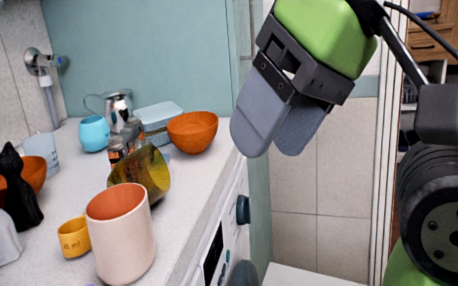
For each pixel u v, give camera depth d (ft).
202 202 1.901
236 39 2.832
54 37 3.228
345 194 4.496
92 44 3.144
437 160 0.891
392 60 3.815
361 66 0.926
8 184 1.804
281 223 4.890
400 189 0.966
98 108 3.342
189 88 3.020
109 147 2.014
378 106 4.014
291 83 0.774
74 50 3.214
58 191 2.191
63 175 2.374
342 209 4.572
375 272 4.663
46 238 1.785
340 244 4.739
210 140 2.363
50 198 2.127
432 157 0.913
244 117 0.869
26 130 3.027
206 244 2.057
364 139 4.213
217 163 2.278
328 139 4.331
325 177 4.498
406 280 0.967
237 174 2.742
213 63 2.890
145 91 3.147
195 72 2.959
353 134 4.229
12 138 2.904
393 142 4.088
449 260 0.861
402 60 0.725
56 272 1.561
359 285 2.032
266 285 2.098
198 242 1.938
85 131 2.561
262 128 0.830
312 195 4.627
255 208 3.717
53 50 3.274
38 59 3.024
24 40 3.011
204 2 2.755
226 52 2.831
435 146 0.950
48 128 3.253
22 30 2.995
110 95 2.988
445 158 0.885
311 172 4.530
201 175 2.162
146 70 3.079
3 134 2.831
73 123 3.289
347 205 4.536
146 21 2.937
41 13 3.181
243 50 3.082
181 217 1.803
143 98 3.175
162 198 1.983
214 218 2.171
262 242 4.171
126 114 2.887
